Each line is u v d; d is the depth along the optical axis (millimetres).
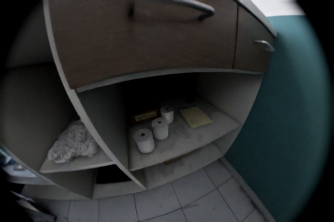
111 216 355
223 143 617
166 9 84
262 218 219
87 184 398
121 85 583
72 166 205
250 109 379
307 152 119
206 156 635
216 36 124
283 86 205
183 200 463
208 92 674
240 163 484
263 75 275
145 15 82
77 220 265
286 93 199
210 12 73
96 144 287
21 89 129
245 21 115
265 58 201
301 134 150
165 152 354
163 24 95
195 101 728
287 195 152
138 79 622
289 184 162
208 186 519
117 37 88
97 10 59
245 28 125
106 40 85
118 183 486
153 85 685
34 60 151
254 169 375
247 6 90
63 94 396
